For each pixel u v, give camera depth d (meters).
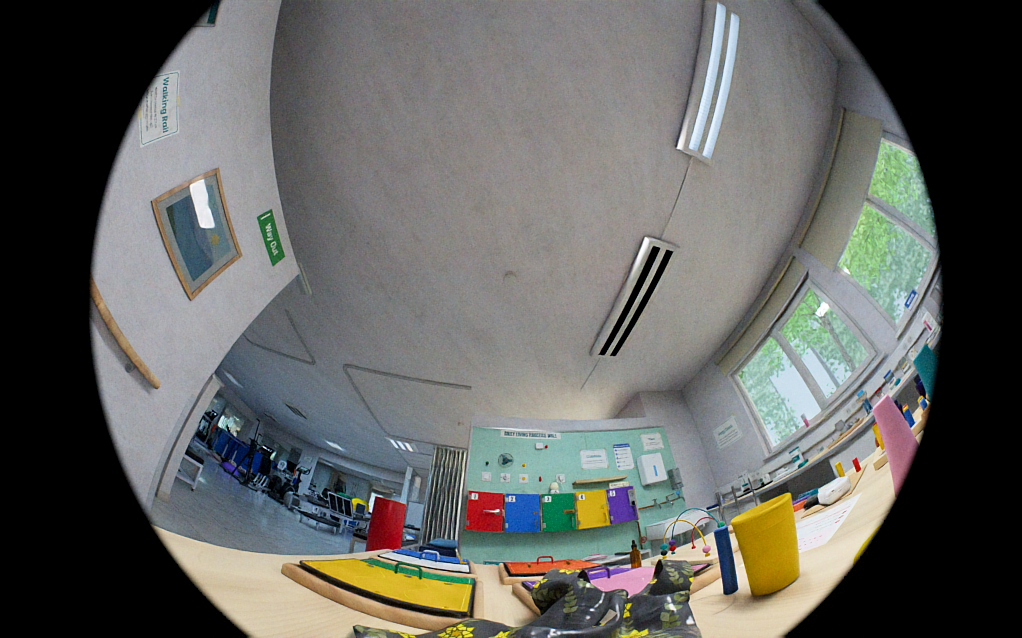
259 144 0.671
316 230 1.519
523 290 1.886
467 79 0.983
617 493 1.658
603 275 1.788
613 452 2.158
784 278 1.502
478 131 1.184
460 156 1.275
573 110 1.094
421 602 0.132
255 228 0.839
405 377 2.662
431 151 1.246
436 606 0.130
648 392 2.862
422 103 1.055
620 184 1.357
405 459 5.289
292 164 1.159
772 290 1.636
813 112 0.612
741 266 1.661
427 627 0.097
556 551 1.358
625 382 2.710
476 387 2.754
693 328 2.147
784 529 0.071
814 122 0.664
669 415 2.587
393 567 0.261
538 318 2.064
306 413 4.115
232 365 3.275
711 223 1.454
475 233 1.596
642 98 0.998
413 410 3.257
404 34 0.753
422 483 6.593
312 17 0.482
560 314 2.034
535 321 2.085
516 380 2.644
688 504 1.652
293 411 4.050
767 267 1.638
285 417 4.796
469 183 1.383
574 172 1.330
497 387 2.743
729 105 0.846
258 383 3.566
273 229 0.983
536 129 1.176
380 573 0.195
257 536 0.831
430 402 3.053
